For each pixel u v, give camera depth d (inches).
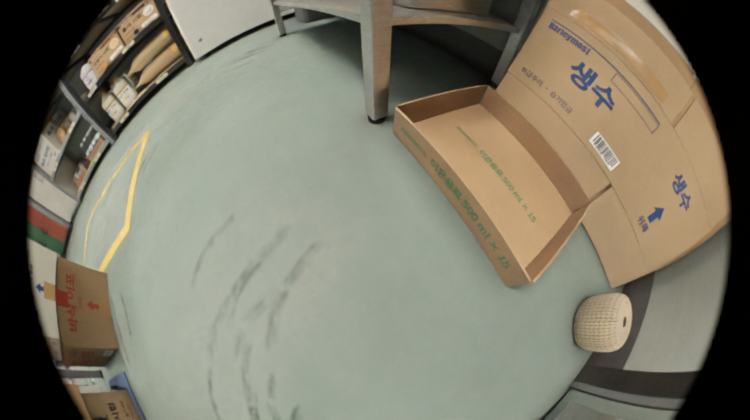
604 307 6.65
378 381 8.59
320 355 9.02
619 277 8.59
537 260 9.79
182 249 10.68
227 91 17.07
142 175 13.52
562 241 8.90
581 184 10.54
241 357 8.64
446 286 10.24
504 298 9.93
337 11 8.01
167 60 19.67
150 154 14.66
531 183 12.29
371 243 11.00
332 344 9.24
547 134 11.56
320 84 15.94
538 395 7.52
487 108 14.62
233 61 20.95
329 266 10.58
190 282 9.93
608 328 5.67
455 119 14.07
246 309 9.65
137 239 10.79
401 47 19.08
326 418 7.69
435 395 8.24
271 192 12.05
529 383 7.96
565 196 11.67
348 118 14.12
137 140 16.77
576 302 9.49
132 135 18.08
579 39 4.79
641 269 6.42
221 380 7.91
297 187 12.14
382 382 8.58
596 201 9.72
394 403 8.13
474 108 14.72
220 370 8.16
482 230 10.04
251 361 8.62
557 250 8.50
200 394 7.19
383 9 5.90
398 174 12.42
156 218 11.52
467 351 9.04
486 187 12.04
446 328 9.51
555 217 11.43
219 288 9.95
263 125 14.23
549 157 11.59
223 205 11.79
